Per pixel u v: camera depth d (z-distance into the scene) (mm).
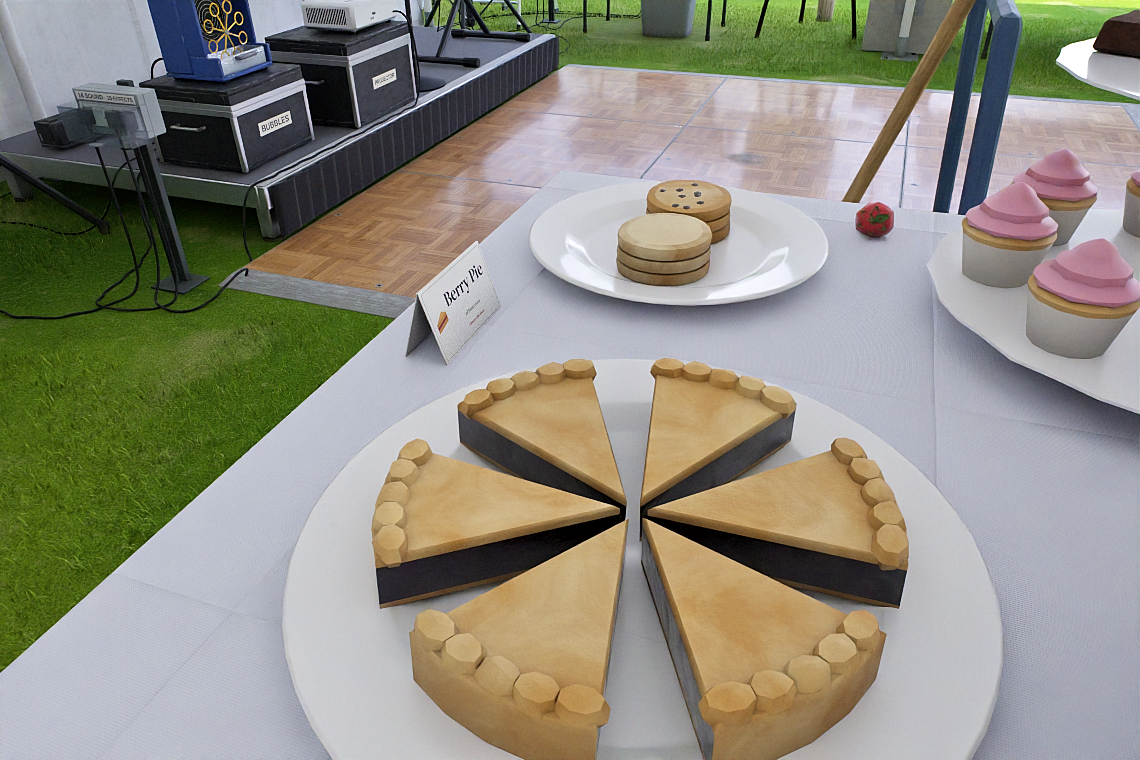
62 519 1552
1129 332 528
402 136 3124
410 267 2428
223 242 2629
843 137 3417
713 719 284
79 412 1846
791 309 623
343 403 527
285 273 2406
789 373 548
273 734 331
